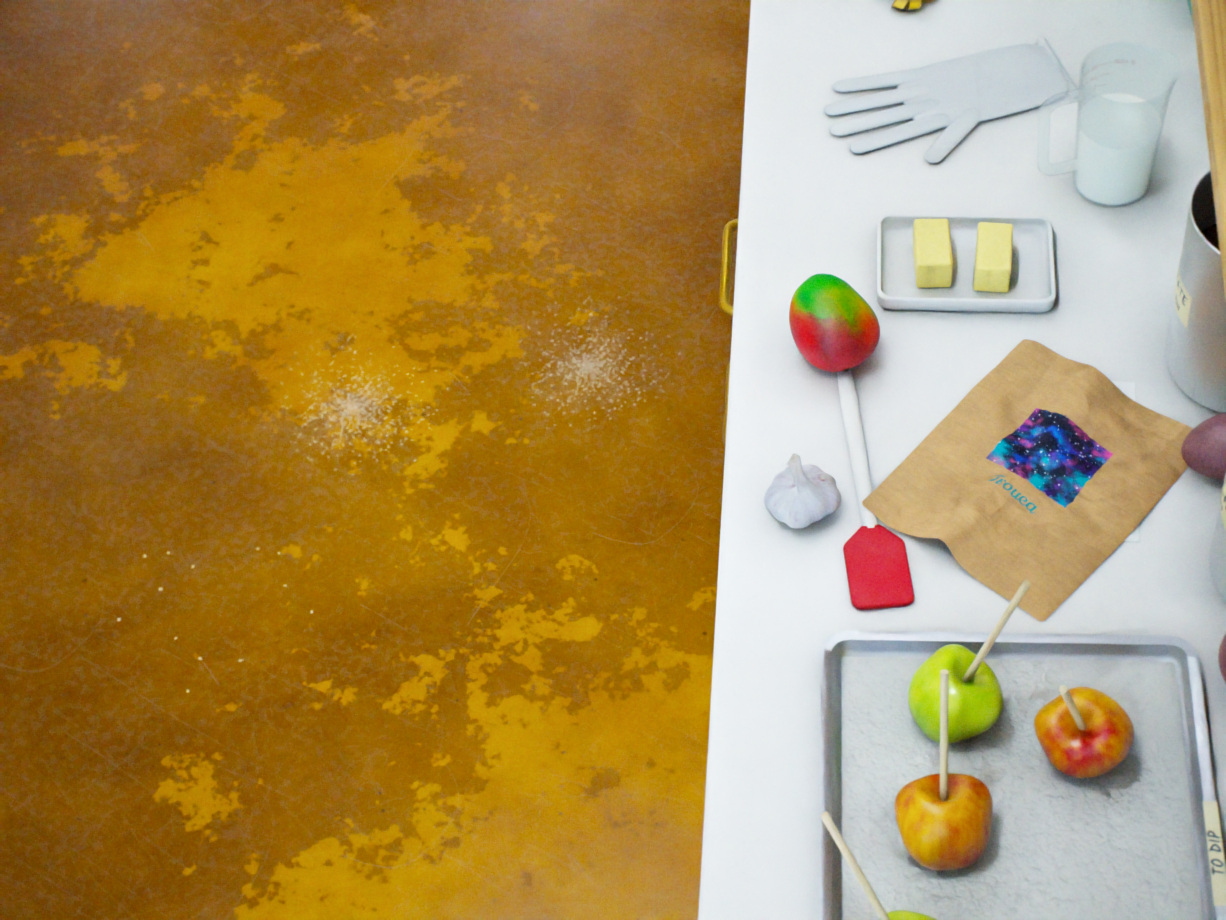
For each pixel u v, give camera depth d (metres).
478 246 3.600
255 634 3.173
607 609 3.169
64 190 3.722
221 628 3.182
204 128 3.794
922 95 2.428
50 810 3.019
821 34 2.504
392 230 3.630
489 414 3.392
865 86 2.443
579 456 3.335
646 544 3.233
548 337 3.478
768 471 2.142
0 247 3.650
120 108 3.833
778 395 2.197
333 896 2.921
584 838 2.954
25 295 3.584
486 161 3.714
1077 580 2.046
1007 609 1.883
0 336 3.534
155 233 3.652
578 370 3.435
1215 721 1.955
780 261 2.303
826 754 1.936
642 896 2.900
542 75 3.831
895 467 2.138
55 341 3.522
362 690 3.108
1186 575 2.048
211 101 3.833
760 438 2.166
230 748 3.063
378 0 3.967
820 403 2.189
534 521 3.268
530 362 3.449
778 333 2.245
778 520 2.095
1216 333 2.080
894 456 2.145
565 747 3.038
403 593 3.203
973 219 2.303
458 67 3.853
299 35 3.922
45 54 3.925
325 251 3.610
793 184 2.367
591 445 3.346
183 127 3.798
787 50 2.491
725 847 1.905
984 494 2.095
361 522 3.282
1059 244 2.298
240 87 3.850
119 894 2.938
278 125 3.789
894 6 2.513
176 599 3.216
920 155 2.384
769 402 2.192
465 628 3.162
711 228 3.599
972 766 1.937
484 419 3.386
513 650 3.136
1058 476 2.111
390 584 3.213
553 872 2.927
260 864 2.955
